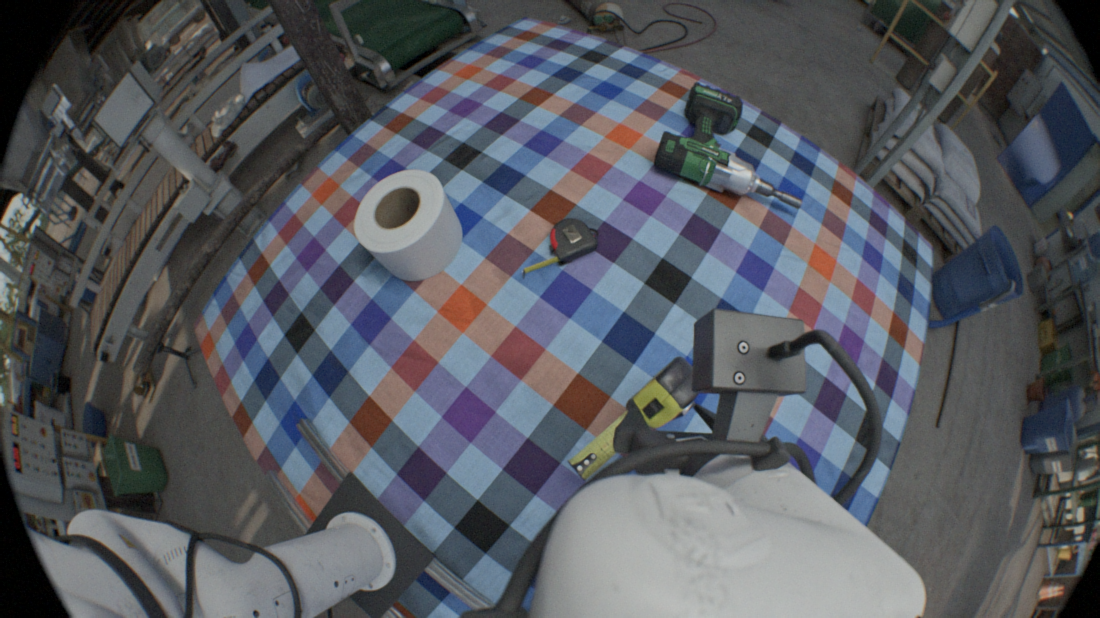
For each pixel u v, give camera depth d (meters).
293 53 1.501
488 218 0.590
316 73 0.930
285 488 0.426
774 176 0.619
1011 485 0.802
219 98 1.736
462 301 0.539
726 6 2.343
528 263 0.558
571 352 0.508
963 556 0.748
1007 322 1.214
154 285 1.475
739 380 0.174
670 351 0.505
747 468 0.149
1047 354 1.034
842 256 0.555
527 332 0.520
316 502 0.428
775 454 0.139
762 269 0.547
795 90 1.850
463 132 0.669
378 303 0.541
